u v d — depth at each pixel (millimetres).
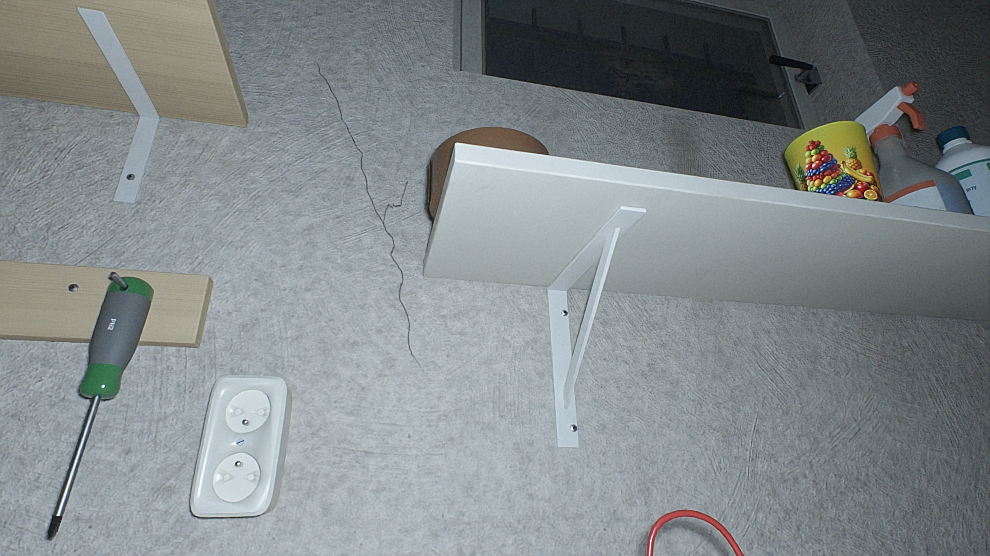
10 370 437
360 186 587
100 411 441
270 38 639
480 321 557
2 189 493
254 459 428
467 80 689
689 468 548
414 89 662
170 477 434
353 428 484
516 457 510
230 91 525
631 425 552
